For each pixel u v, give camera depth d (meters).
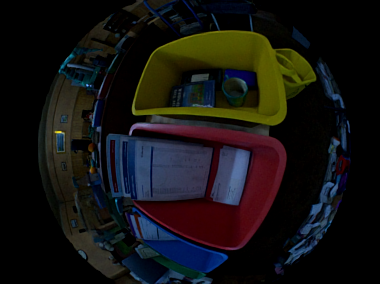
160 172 0.311
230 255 0.828
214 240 0.188
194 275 0.254
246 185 0.327
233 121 0.262
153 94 0.324
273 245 0.563
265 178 0.172
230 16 0.184
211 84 0.312
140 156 0.279
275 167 0.137
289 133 0.626
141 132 0.305
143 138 0.283
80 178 1.869
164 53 0.266
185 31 0.550
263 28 0.416
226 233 0.212
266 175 0.171
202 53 0.259
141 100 0.288
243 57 0.225
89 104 1.952
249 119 0.146
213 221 0.268
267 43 0.096
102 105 0.398
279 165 0.125
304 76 0.275
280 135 0.672
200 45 0.217
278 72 0.108
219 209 0.331
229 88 0.308
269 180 0.149
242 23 0.221
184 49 0.244
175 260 0.253
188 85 0.349
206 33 0.159
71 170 1.487
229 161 0.351
